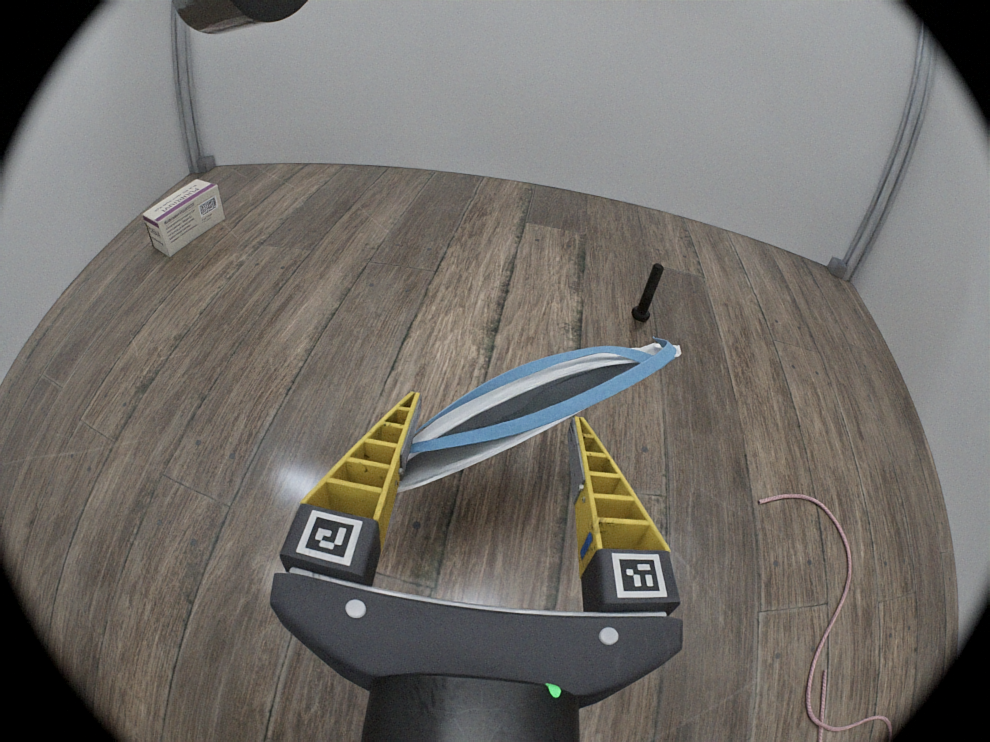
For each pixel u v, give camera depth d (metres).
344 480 0.158
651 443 0.351
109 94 0.360
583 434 0.196
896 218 0.470
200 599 0.218
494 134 0.606
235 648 0.202
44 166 0.282
